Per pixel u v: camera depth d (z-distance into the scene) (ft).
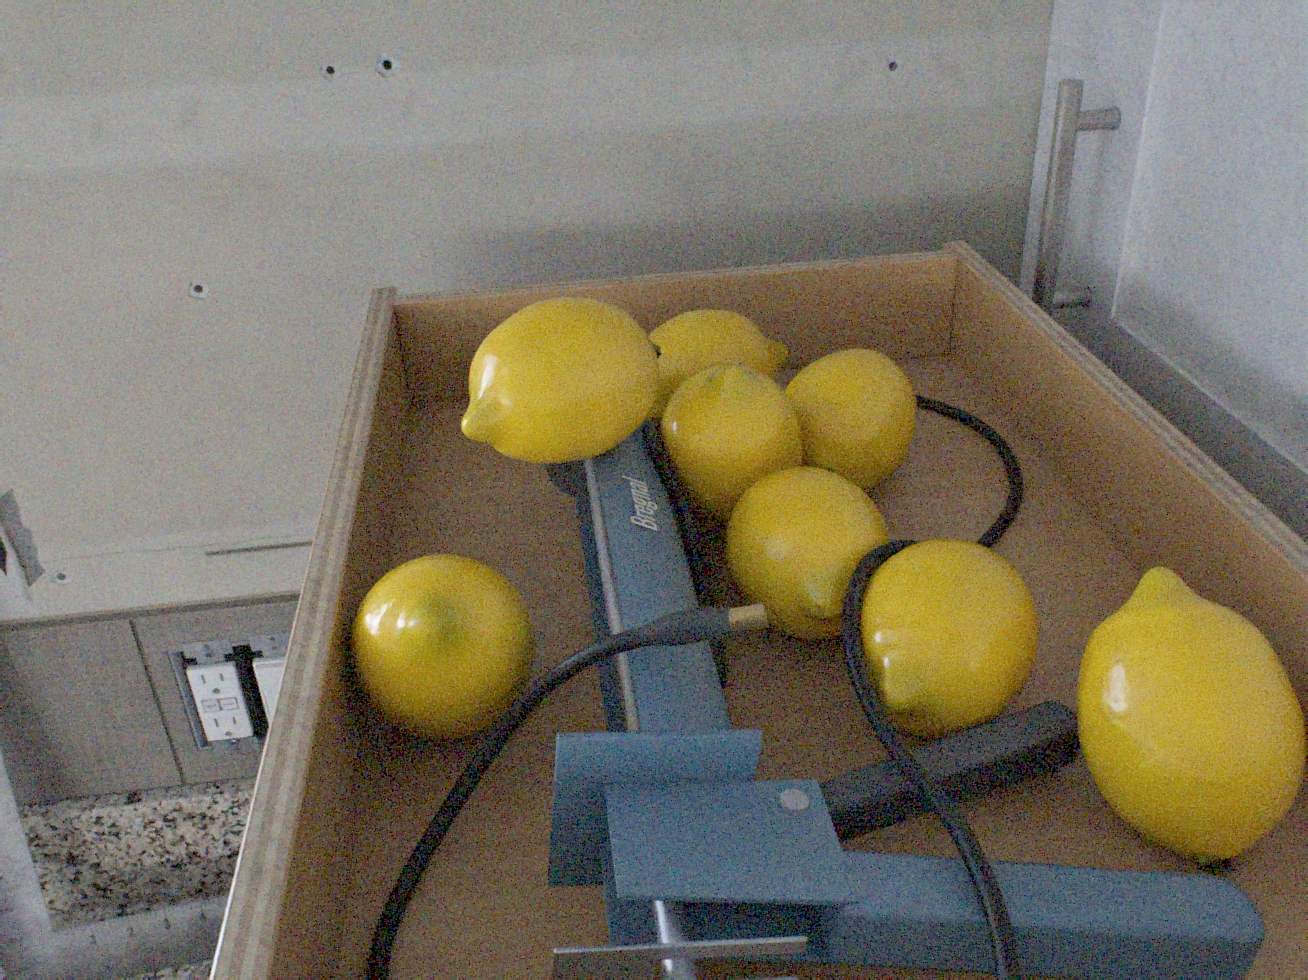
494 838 1.159
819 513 1.314
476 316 1.966
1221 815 1.016
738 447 1.456
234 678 2.740
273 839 0.922
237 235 2.286
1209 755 1.010
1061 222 1.995
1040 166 2.397
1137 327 1.967
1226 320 1.726
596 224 2.372
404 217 2.313
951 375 2.047
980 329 1.964
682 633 1.068
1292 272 1.566
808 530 1.303
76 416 2.425
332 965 1.011
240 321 2.372
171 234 2.268
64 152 2.168
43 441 2.442
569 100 2.245
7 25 2.053
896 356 2.111
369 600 1.190
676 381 1.761
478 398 1.335
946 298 2.068
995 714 1.186
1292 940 1.023
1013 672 1.172
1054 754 1.161
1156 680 1.044
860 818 1.057
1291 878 1.081
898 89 2.320
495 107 2.233
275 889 0.879
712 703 1.083
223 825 2.936
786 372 2.083
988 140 2.396
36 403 2.399
